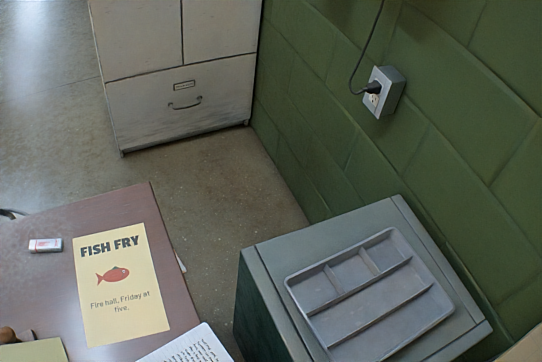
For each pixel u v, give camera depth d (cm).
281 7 133.0
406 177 98.1
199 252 150.5
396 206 96.5
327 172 136.9
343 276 82.7
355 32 100.0
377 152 107.2
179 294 65.1
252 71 168.1
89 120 190.5
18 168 167.5
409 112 90.4
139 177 170.6
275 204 167.8
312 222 159.6
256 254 84.8
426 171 90.3
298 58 133.0
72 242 69.0
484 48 64.6
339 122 121.1
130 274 66.4
